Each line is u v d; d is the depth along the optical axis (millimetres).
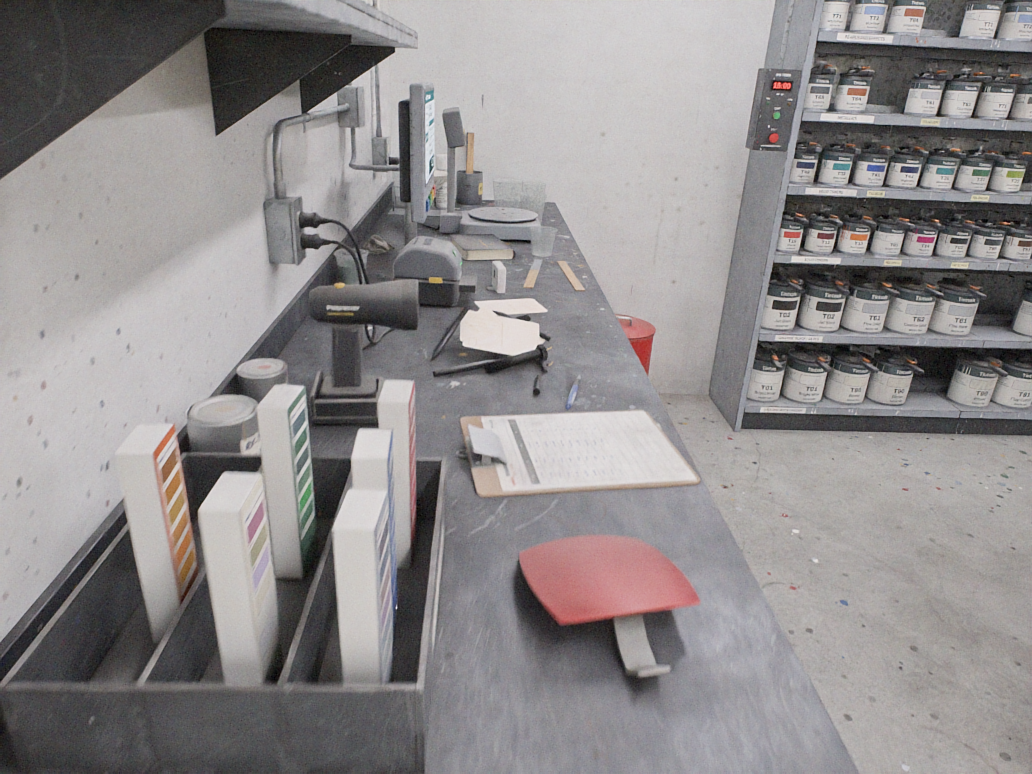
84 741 523
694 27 2837
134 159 786
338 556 507
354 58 1452
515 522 869
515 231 2288
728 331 3232
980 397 3147
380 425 699
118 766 535
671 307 3310
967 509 2636
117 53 508
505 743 582
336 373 1080
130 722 517
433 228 2413
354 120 1877
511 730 594
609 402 1203
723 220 3154
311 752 537
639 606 669
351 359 1074
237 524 516
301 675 563
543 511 894
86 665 607
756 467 2852
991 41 2532
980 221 2905
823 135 3013
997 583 2243
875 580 2229
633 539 824
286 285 1417
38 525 630
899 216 3166
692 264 3230
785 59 2696
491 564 793
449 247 1652
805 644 1958
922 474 2863
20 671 519
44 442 636
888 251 2859
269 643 592
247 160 1163
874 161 2718
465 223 2272
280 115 1344
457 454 1011
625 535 855
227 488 536
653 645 691
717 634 709
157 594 636
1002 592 2204
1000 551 2402
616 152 3019
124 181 765
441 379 1260
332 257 1783
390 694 516
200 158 969
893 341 2988
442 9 2776
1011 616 2104
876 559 2329
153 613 644
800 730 607
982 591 2204
